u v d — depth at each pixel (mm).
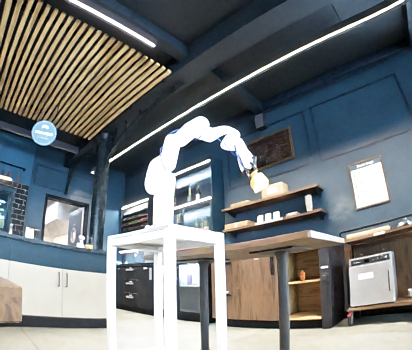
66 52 2538
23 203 4538
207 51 2820
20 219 4410
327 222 3073
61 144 4396
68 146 4493
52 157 5333
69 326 2461
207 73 3353
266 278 2892
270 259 2887
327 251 2493
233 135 1685
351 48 2979
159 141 5301
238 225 3713
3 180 4311
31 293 2221
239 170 4238
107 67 2847
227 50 2807
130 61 2796
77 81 3004
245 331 2713
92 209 3900
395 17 2414
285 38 2959
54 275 2473
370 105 2955
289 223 3435
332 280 2445
